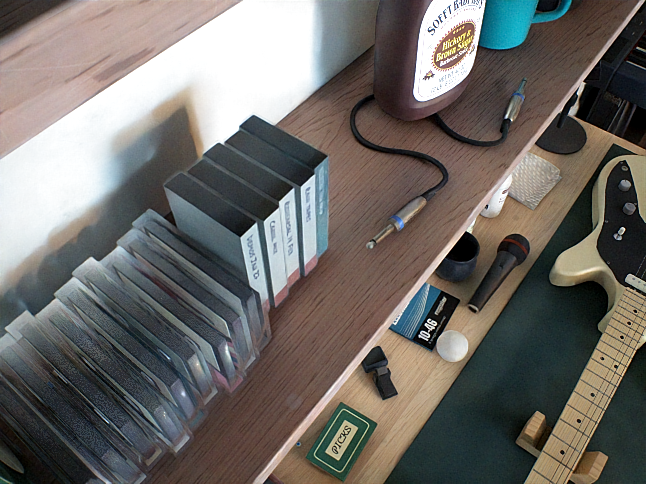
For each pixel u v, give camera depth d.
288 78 0.537
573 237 1.045
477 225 1.066
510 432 0.834
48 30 0.096
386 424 0.846
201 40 0.420
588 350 0.911
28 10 0.096
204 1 0.121
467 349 0.880
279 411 0.390
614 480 0.790
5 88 0.095
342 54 0.595
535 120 0.562
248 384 0.402
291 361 0.412
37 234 0.387
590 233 1.003
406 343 0.924
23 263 0.390
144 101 0.406
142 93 0.400
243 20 0.446
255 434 0.381
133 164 0.429
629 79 1.200
